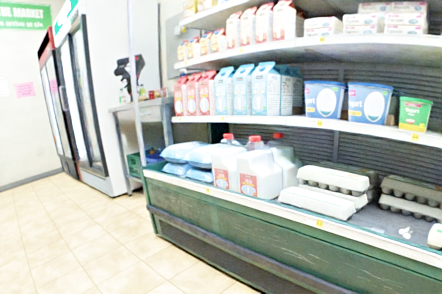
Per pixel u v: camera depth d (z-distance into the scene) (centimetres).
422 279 72.2
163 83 219.1
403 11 71.1
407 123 79.1
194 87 117.8
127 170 218.6
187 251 144.9
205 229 119.1
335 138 140.5
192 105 124.0
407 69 105.3
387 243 72.9
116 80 175.0
